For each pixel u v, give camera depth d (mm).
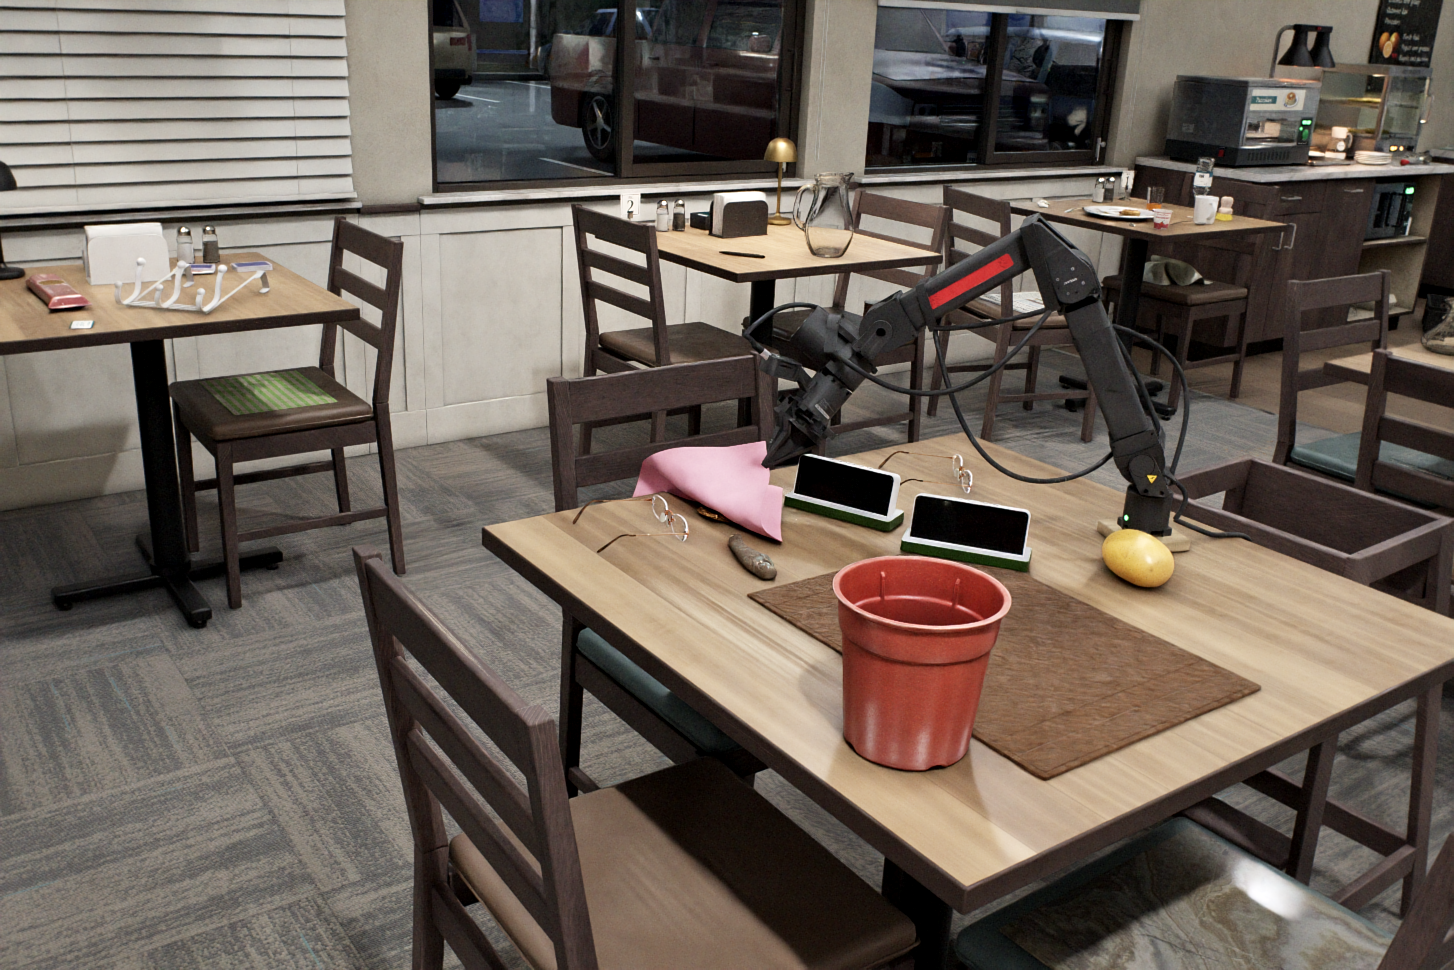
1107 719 1321
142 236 3058
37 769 2481
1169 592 1637
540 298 4468
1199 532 1808
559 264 4470
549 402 2040
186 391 3229
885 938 1431
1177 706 1353
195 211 3695
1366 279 3303
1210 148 5755
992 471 2048
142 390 3049
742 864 1536
